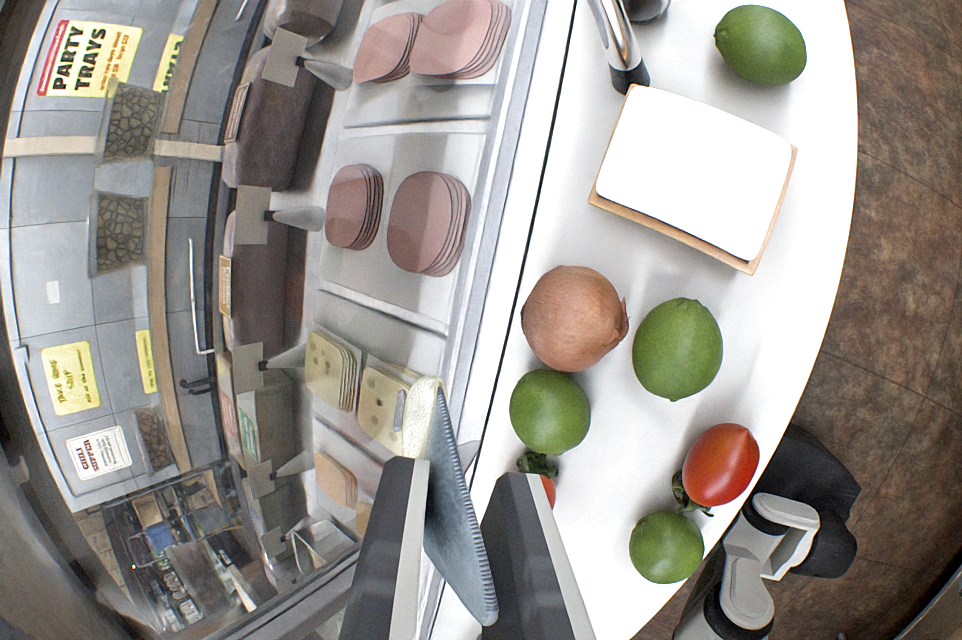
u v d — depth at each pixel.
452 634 0.447
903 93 0.347
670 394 0.204
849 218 0.154
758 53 0.131
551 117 0.260
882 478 0.564
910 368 0.509
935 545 0.365
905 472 0.508
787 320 0.195
